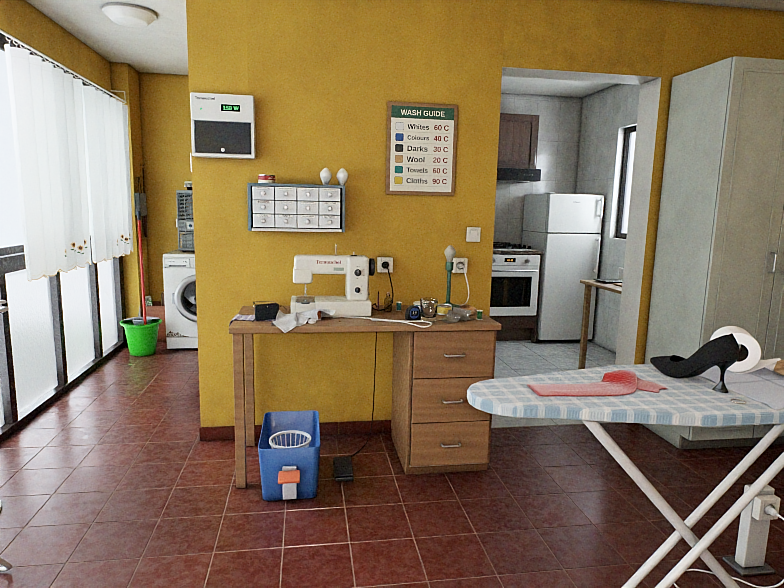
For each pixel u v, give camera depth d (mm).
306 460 2386
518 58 2939
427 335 2527
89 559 1987
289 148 2832
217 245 2854
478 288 3112
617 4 2974
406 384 2625
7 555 1999
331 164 2877
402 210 2974
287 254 2917
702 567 2020
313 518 2279
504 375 4295
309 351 3020
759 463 2875
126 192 4551
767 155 2740
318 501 2410
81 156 3697
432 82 2889
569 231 5177
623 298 3453
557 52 2966
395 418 2952
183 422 3240
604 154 5218
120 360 4466
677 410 1160
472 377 2599
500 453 2924
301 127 2824
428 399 2578
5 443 2910
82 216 3752
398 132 2891
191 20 2666
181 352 4744
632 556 2075
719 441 3052
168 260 4672
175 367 4311
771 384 1351
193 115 2656
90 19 3537
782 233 2824
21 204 2965
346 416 3113
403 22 2819
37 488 2465
